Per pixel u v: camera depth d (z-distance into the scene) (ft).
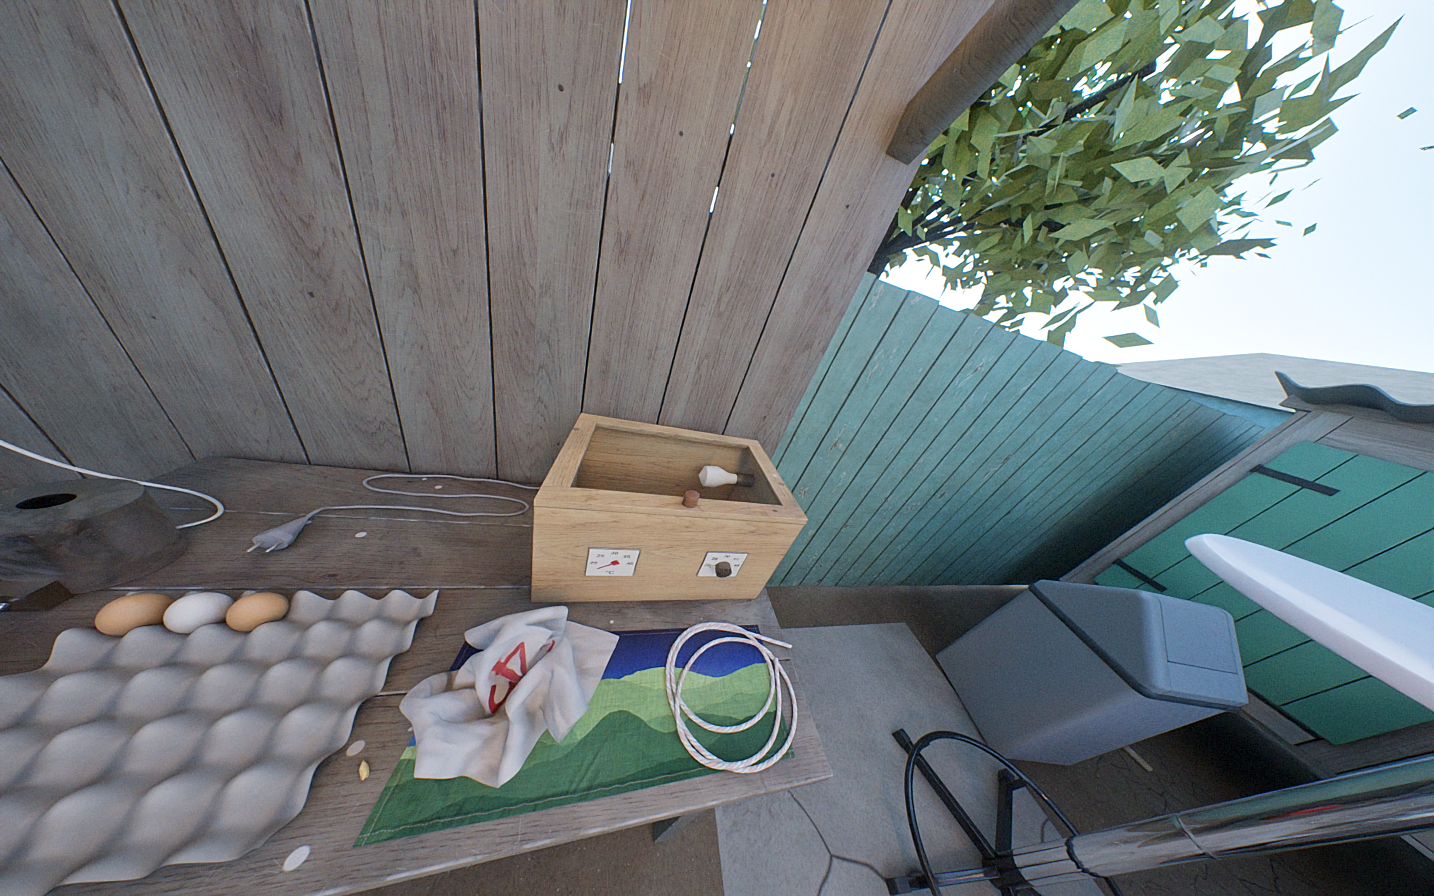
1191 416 4.497
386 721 1.130
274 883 0.822
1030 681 3.542
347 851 0.889
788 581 5.008
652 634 1.657
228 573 1.400
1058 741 3.369
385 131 1.359
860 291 2.605
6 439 1.719
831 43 1.454
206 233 1.427
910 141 1.647
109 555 1.214
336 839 0.900
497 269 1.700
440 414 2.077
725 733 1.361
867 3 1.406
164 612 1.154
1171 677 2.763
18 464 1.794
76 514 1.136
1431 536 2.929
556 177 1.539
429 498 2.062
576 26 1.296
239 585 1.372
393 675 1.245
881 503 4.303
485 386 2.030
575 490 1.387
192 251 1.451
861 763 3.275
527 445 2.319
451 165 1.452
